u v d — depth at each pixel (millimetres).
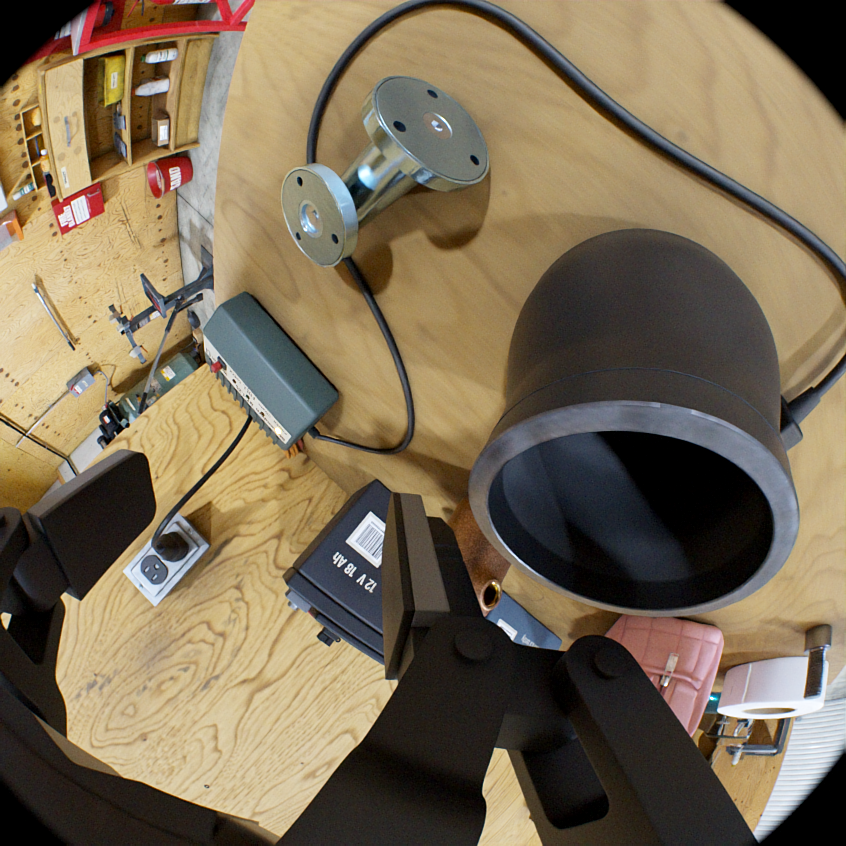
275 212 156
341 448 334
